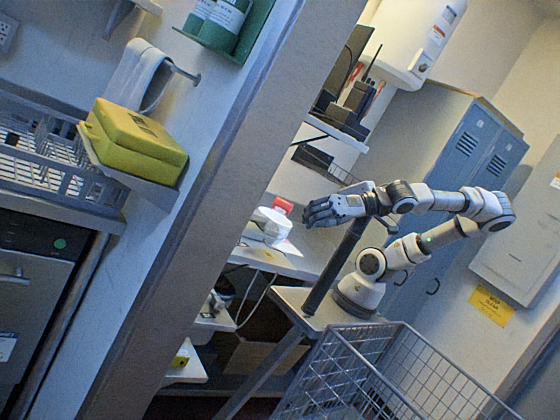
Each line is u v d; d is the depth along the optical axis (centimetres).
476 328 246.0
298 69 89.4
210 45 90.2
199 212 93.1
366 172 235.1
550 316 219.6
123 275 113.1
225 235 98.9
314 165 227.4
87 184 112.0
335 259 132.0
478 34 247.0
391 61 186.6
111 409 105.5
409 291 243.1
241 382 199.9
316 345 126.9
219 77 103.0
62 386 123.6
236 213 97.7
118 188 122.6
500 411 229.3
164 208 101.7
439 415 248.1
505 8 248.0
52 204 108.3
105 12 157.2
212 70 106.9
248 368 205.4
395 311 245.2
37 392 137.9
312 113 107.1
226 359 197.6
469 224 136.0
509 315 234.9
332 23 88.5
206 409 206.3
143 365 104.2
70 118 148.8
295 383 129.2
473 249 259.6
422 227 223.2
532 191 234.1
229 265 235.0
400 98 231.6
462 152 212.2
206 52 112.5
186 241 94.7
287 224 178.5
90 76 163.9
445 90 211.8
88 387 110.3
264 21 93.4
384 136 232.6
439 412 248.5
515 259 231.1
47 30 151.4
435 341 261.5
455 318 256.3
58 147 144.0
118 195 122.3
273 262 118.8
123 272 113.6
